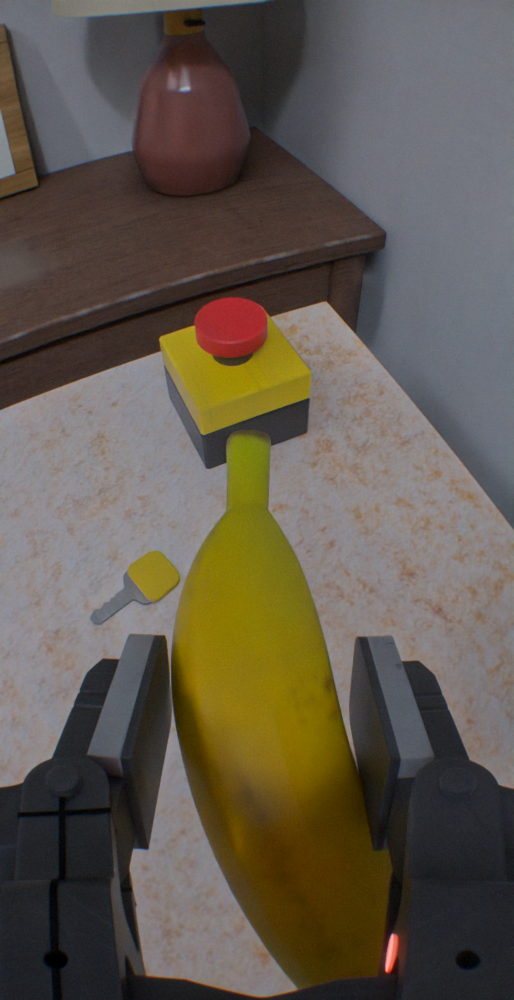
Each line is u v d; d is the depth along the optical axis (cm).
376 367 41.2
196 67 47.0
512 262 43.2
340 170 60.6
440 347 57.5
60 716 27.2
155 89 48.1
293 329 43.3
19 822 6.3
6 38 46.9
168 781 25.7
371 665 10.2
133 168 62.4
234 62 63.2
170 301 49.9
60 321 46.2
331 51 51.2
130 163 63.3
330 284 58.7
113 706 8.9
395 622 30.5
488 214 43.2
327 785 9.6
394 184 52.9
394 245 57.6
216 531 12.1
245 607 10.8
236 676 10.1
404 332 62.6
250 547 11.7
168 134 50.9
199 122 50.3
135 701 9.1
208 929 21.7
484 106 37.7
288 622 10.8
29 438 37.2
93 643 29.5
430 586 31.7
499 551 33.0
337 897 8.6
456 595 31.4
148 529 33.5
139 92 49.7
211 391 32.2
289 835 9.0
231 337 31.0
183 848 23.9
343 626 30.4
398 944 5.2
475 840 6.3
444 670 29.0
